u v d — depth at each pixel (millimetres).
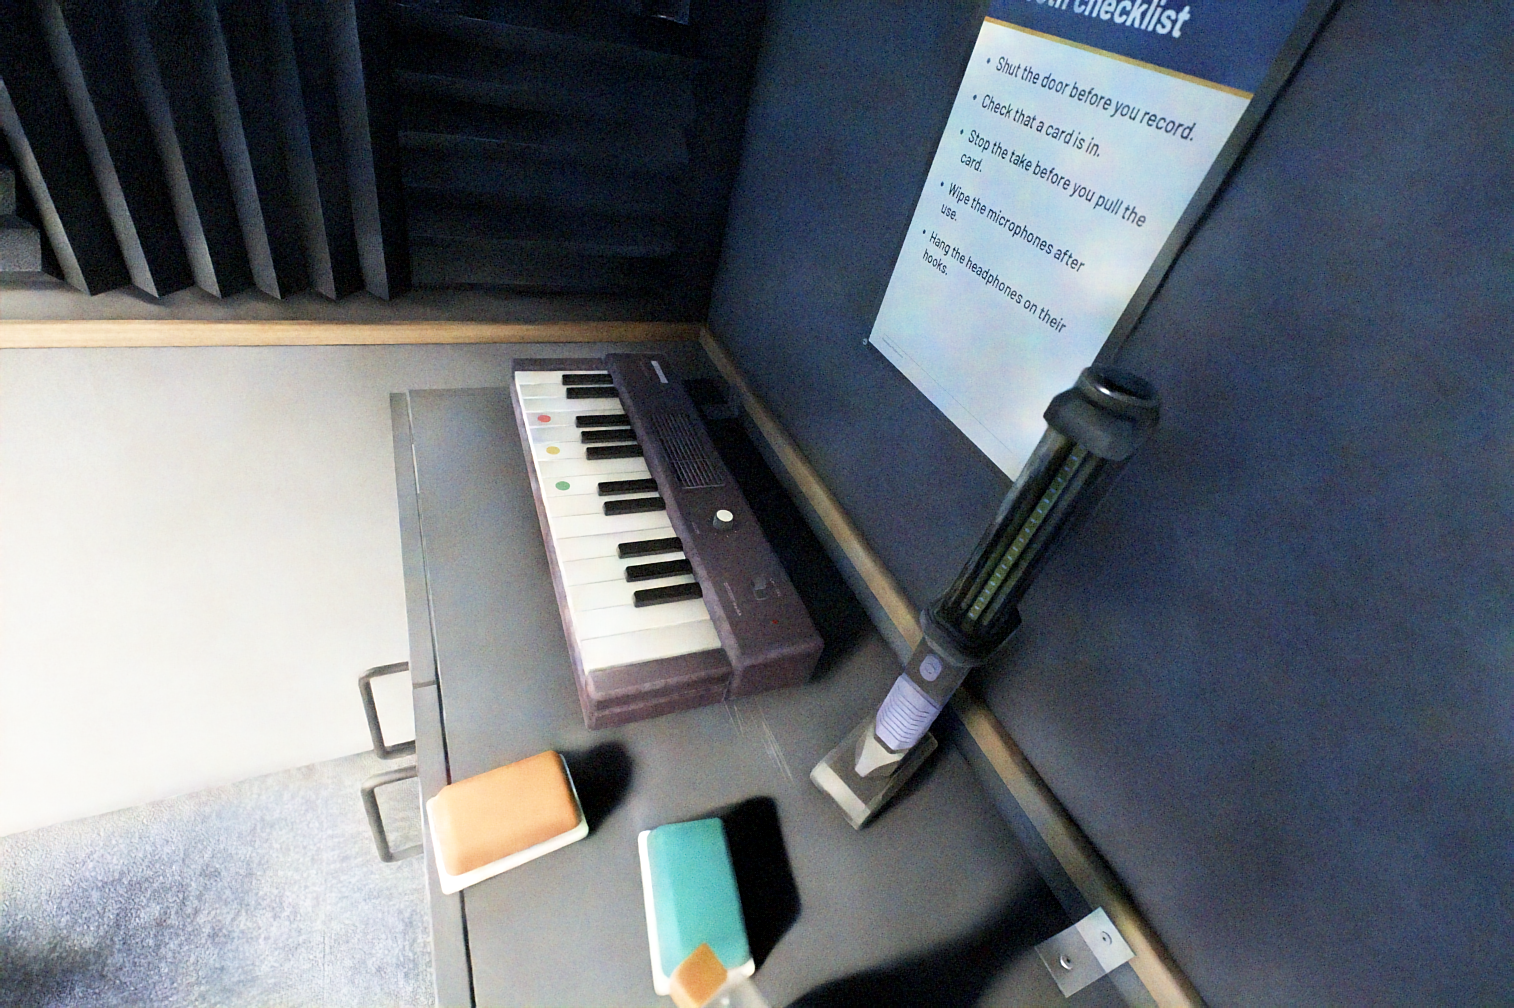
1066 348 440
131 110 578
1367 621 317
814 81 671
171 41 554
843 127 636
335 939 1054
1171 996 411
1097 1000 434
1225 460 365
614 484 636
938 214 530
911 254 563
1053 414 317
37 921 998
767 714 545
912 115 553
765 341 816
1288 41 317
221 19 548
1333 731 334
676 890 402
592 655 498
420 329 802
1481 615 282
